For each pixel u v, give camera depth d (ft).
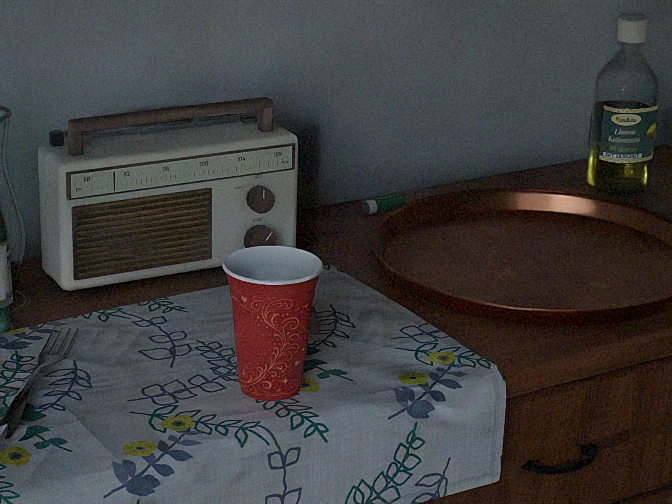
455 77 6.067
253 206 5.208
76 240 5.015
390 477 4.535
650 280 5.319
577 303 5.128
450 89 6.072
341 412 4.409
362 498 4.507
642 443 5.138
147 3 5.321
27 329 4.840
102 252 5.064
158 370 4.607
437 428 4.569
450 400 4.572
